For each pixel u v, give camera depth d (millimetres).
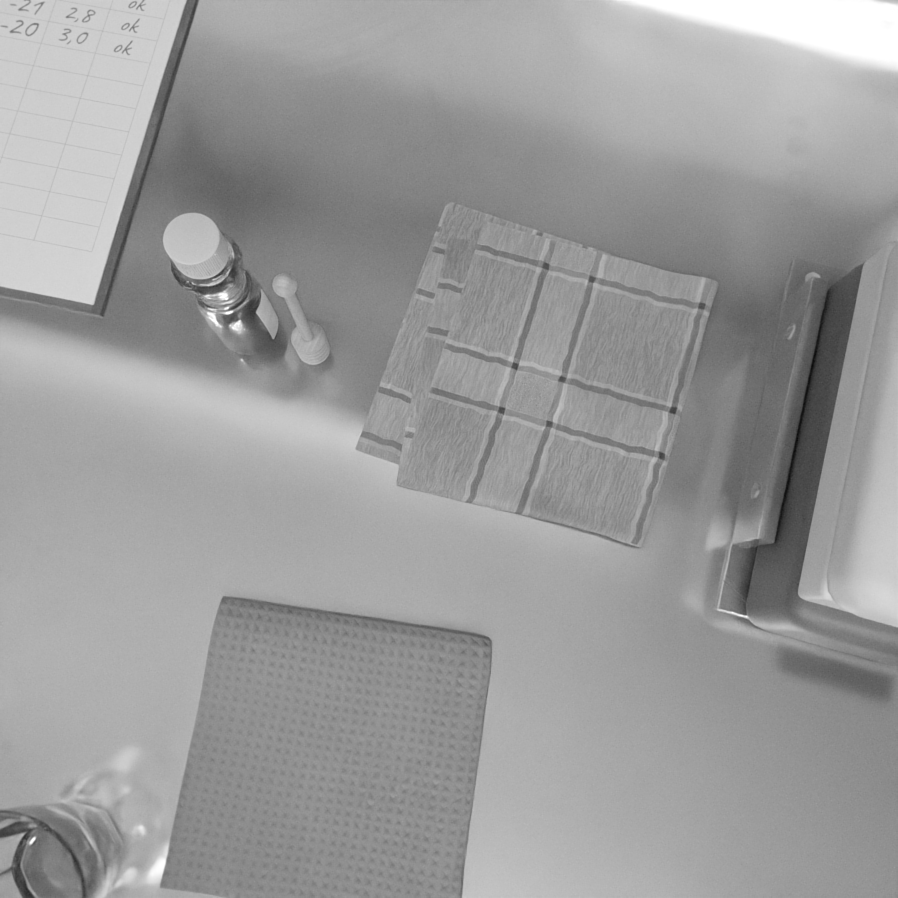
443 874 456
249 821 464
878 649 424
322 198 549
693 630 495
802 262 537
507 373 521
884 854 471
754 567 488
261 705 476
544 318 528
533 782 479
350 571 501
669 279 533
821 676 490
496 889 468
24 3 572
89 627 495
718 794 478
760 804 477
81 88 559
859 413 411
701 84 565
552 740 483
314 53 569
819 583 403
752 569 499
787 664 492
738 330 532
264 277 538
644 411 516
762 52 570
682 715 486
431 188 550
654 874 469
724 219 546
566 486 507
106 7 571
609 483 508
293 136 557
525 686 489
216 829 463
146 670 490
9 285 532
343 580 500
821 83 566
